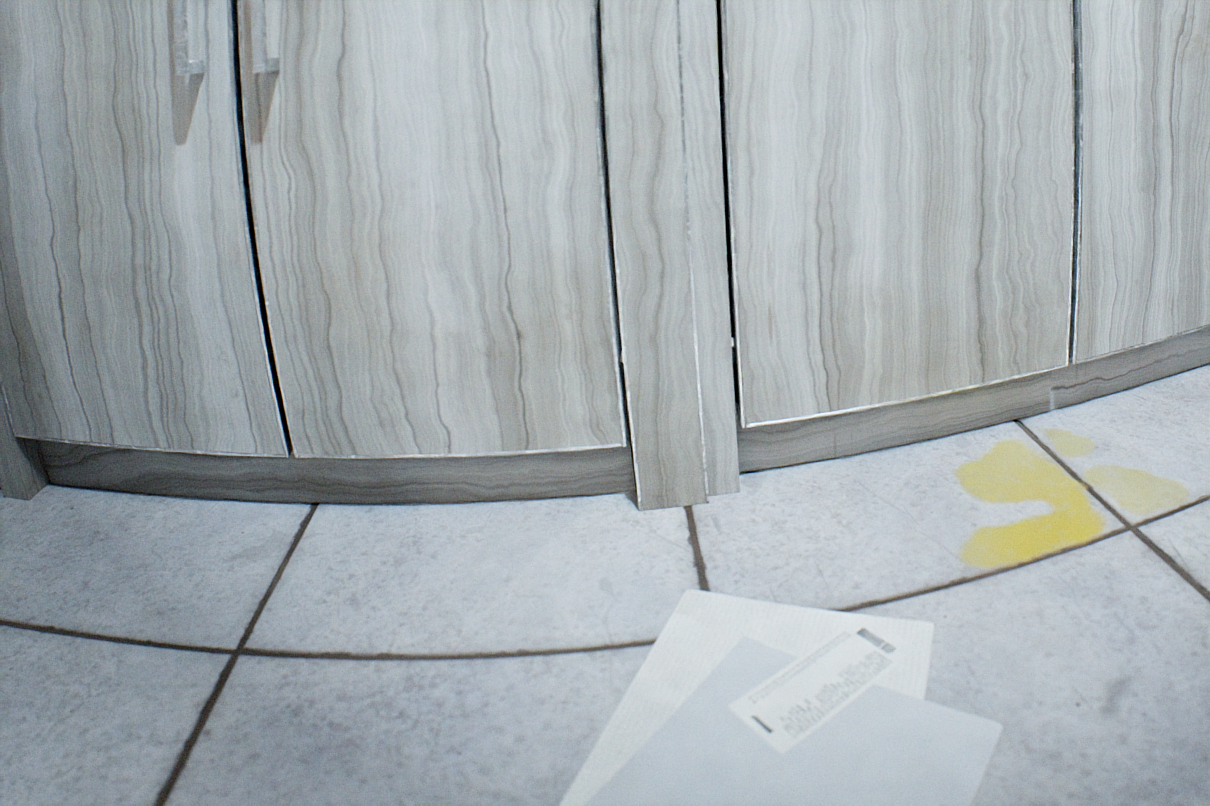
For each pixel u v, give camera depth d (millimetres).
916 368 760
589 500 698
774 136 728
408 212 640
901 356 756
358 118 631
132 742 309
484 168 656
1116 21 817
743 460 757
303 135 618
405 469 666
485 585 554
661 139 694
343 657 444
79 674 349
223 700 370
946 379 768
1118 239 818
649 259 690
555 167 671
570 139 675
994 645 481
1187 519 598
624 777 366
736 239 718
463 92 653
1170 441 737
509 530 638
